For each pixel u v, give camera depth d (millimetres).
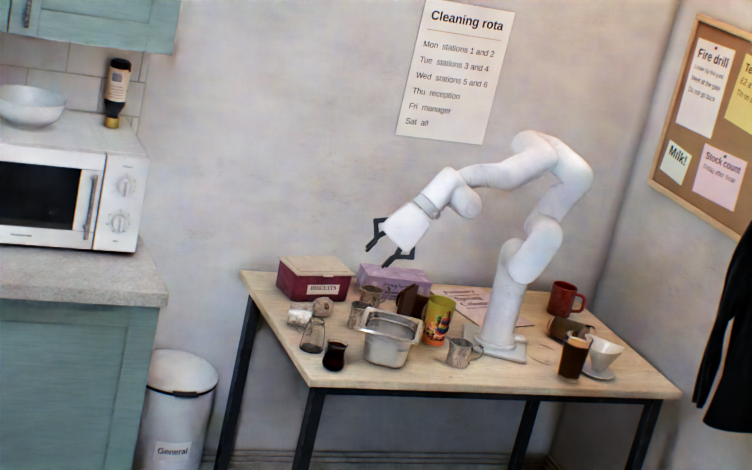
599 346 3786
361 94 3870
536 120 4114
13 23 3127
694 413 3910
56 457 3310
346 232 4024
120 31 3224
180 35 3613
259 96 3760
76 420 3291
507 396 3609
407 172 4021
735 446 3730
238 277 3951
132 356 3271
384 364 3475
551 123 4138
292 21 3712
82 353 3229
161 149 3715
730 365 3123
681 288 4016
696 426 3897
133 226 3334
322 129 3868
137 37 3244
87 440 3323
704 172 3941
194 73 3667
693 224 3987
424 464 4439
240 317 4004
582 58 4090
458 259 4204
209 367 3800
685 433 3942
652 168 4178
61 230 3271
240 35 3673
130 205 3310
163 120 3686
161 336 3933
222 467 4076
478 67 3970
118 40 3230
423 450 4438
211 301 3949
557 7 3993
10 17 3119
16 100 3385
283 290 3808
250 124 3782
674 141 4093
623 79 4171
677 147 4073
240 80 3722
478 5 3897
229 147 3786
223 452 4057
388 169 3994
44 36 3164
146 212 3770
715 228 3889
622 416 4246
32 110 3237
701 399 3132
